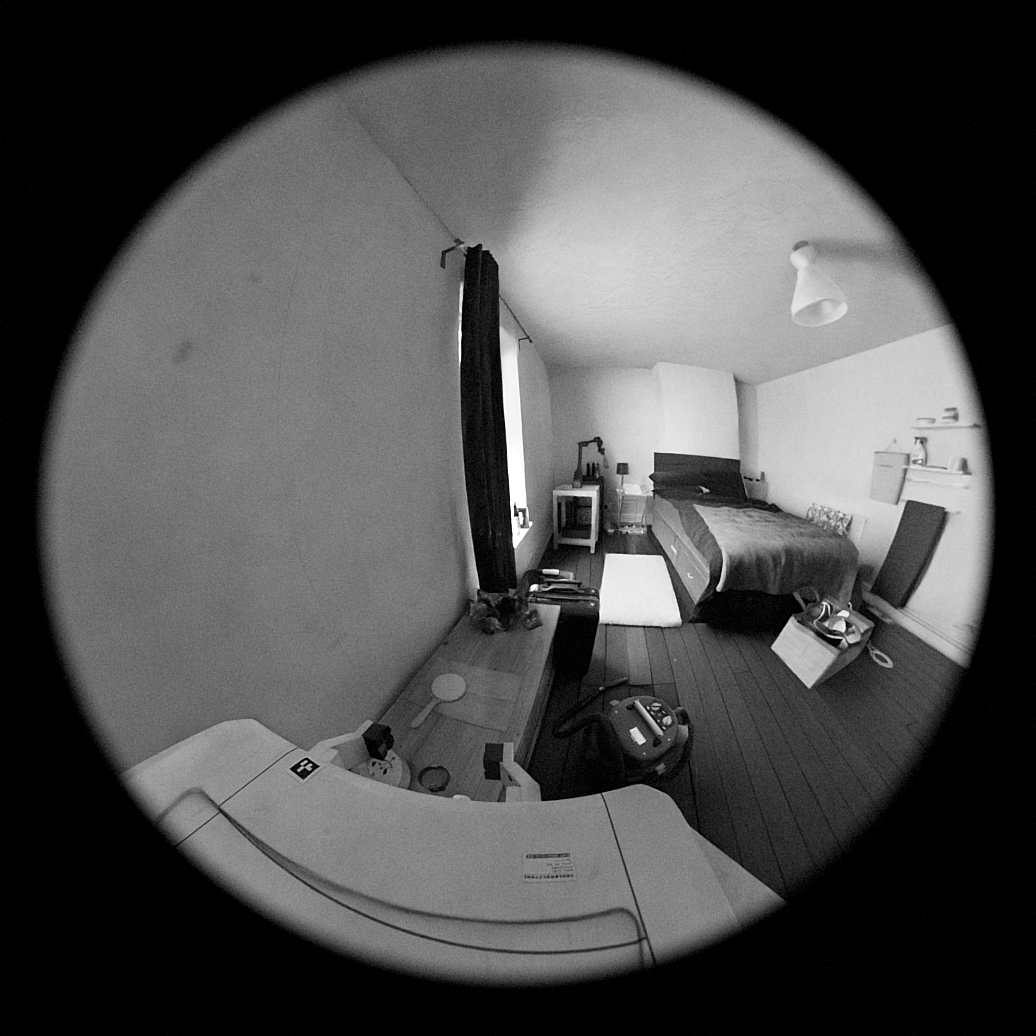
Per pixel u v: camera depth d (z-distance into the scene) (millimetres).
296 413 306
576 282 1069
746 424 2416
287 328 221
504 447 1071
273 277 143
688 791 317
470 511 943
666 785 376
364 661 464
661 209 334
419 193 312
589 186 310
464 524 1043
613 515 3553
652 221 416
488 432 921
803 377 1143
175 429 94
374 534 558
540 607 960
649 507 3360
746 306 740
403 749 335
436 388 777
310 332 274
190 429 115
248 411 205
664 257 632
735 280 570
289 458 310
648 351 2140
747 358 1470
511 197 394
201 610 129
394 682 551
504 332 1458
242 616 197
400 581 649
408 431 667
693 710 669
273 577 274
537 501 2488
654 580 1872
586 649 1006
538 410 2528
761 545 923
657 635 1286
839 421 818
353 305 346
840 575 606
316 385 335
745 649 872
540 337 2087
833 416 879
